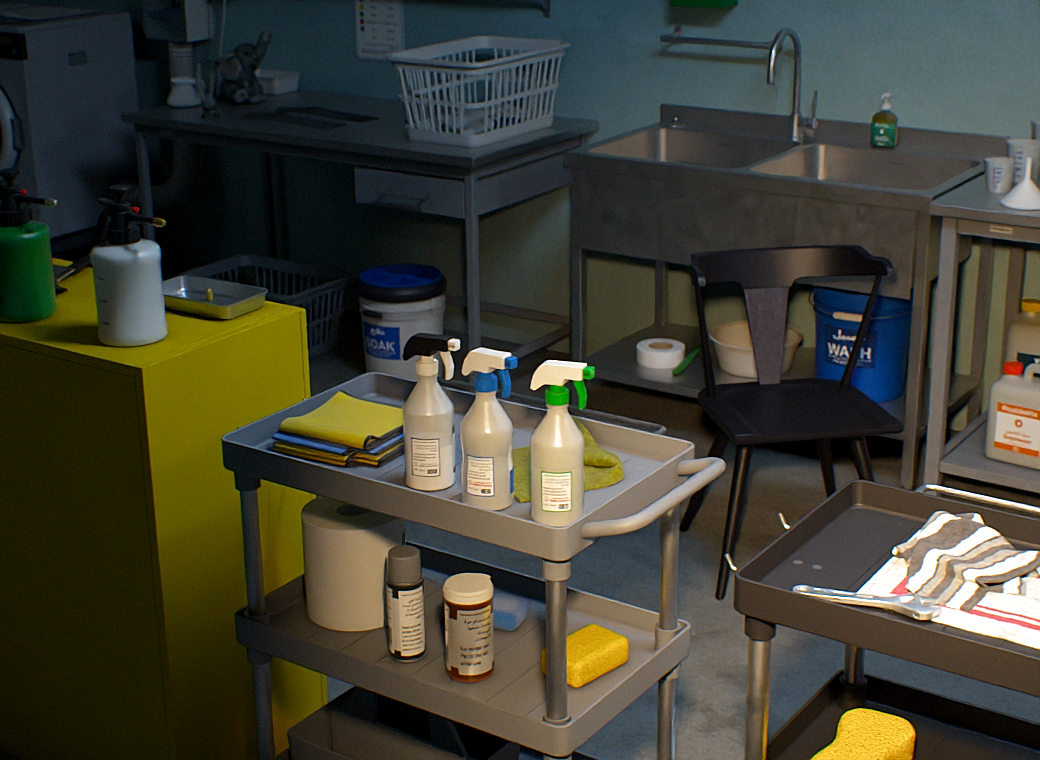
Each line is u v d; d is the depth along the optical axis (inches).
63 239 264.12
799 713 104.14
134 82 271.39
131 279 120.86
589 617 120.57
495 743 125.12
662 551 113.23
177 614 125.27
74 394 123.10
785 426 163.40
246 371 126.98
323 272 248.03
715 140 214.76
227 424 126.24
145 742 129.85
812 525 100.57
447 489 109.18
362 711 125.13
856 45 204.57
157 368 119.12
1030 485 178.75
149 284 121.78
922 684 150.53
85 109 263.91
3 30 252.91
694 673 153.13
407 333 225.63
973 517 98.09
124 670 128.87
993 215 171.59
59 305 133.17
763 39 211.51
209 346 123.16
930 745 103.57
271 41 259.74
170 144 279.06
